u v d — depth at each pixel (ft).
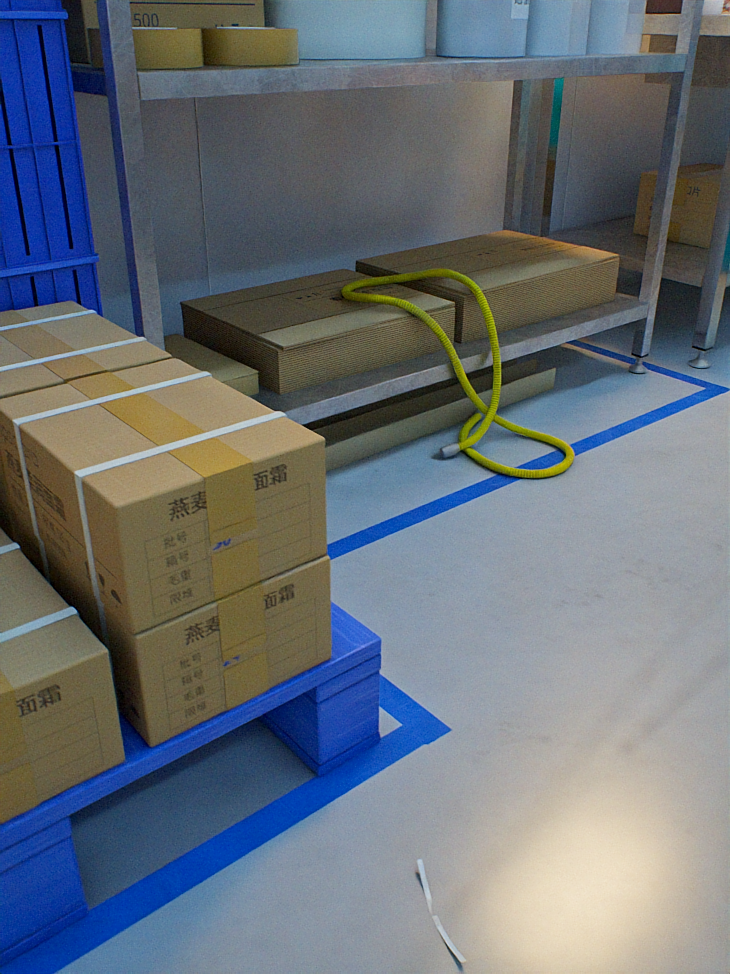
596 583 4.382
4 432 2.919
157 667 2.597
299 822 3.075
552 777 3.265
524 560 4.562
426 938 2.693
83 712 2.485
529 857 2.954
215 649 2.717
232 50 4.089
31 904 2.585
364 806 3.139
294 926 2.725
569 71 5.274
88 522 2.524
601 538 4.760
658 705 3.610
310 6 4.653
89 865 2.914
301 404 4.913
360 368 5.331
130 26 3.588
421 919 2.749
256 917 2.751
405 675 3.762
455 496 5.155
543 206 7.787
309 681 3.020
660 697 3.653
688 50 5.910
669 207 6.408
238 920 2.741
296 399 4.976
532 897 2.821
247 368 5.052
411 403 6.046
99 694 2.497
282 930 2.713
